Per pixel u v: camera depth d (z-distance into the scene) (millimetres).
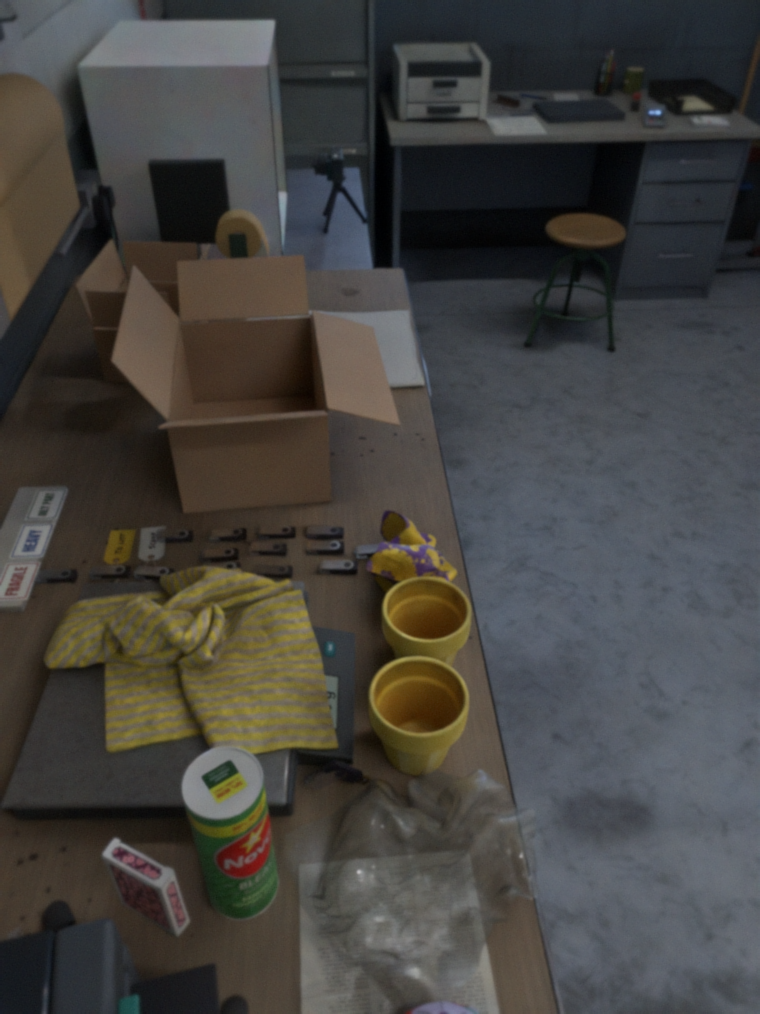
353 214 2431
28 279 1131
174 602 929
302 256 1383
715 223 3580
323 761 881
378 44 3651
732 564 2441
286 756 852
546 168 3982
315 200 2520
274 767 842
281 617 974
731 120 3416
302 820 842
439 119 3407
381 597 1086
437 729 911
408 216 4144
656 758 1932
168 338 1258
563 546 2499
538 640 2210
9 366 1497
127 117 1913
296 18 3199
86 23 2093
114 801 813
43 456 1326
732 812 1829
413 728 916
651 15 3650
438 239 4229
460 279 3972
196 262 1364
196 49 1983
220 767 689
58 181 1273
